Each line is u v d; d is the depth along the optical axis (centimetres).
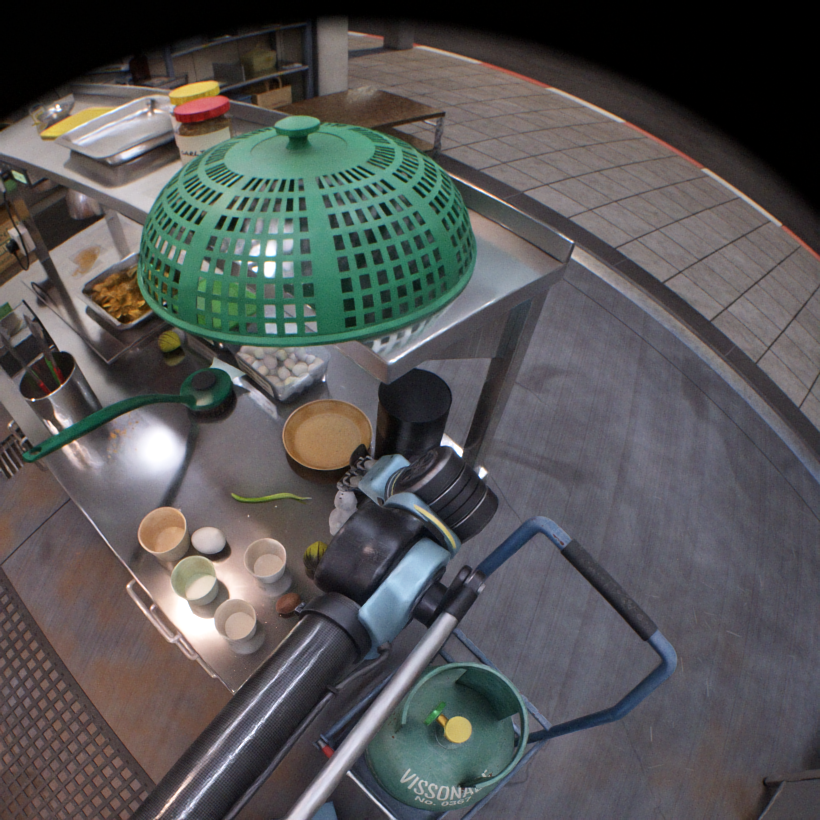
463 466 53.5
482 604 179.3
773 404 203.5
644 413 197.5
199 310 42.3
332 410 96.9
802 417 203.1
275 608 90.0
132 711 171.2
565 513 186.6
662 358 205.2
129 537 92.6
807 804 131.0
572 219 227.8
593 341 205.3
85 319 103.8
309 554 87.5
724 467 193.5
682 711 172.4
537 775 168.2
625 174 248.2
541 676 174.7
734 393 203.1
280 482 94.7
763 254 237.6
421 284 42.3
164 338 97.2
